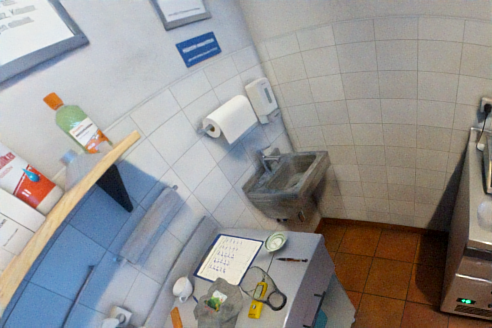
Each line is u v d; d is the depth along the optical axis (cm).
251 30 56.4
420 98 88.2
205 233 80.6
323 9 51.3
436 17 51.4
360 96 91.7
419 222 176.4
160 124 44.6
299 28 58.6
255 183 104.3
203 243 80.8
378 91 88.1
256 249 76.7
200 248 79.7
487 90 76.1
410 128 105.4
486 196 82.6
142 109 36.1
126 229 45.5
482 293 107.4
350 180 149.4
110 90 24.5
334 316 146.6
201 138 63.8
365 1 48.3
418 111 95.1
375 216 180.7
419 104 91.4
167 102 43.0
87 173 22.0
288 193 97.4
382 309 161.4
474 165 92.2
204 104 57.7
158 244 59.8
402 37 61.7
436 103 89.0
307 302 78.4
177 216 65.5
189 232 73.4
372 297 165.7
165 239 62.5
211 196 79.9
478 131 95.3
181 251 71.1
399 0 47.1
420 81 80.0
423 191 146.3
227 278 72.2
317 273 82.3
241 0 42.6
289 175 119.4
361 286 170.0
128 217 45.2
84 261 33.2
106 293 41.7
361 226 195.3
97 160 23.7
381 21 55.9
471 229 75.4
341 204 174.5
